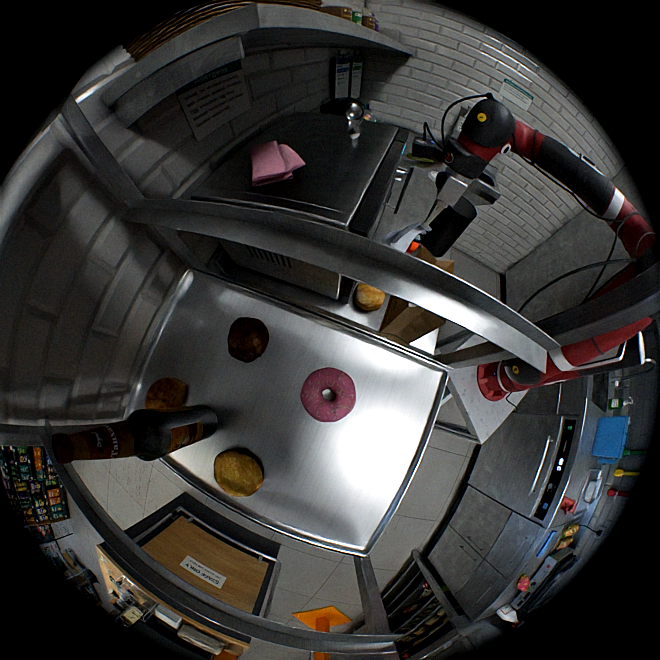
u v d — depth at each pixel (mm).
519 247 1176
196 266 402
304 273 466
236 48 50
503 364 380
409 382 338
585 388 447
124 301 294
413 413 324
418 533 1040
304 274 471
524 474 629
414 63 398
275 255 434
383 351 353
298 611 795
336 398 311
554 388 673
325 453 312
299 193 291
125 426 144
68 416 190
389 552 1005
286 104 399
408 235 521
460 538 751
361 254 161
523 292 1157
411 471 291
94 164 104
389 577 917
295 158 290
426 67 394
